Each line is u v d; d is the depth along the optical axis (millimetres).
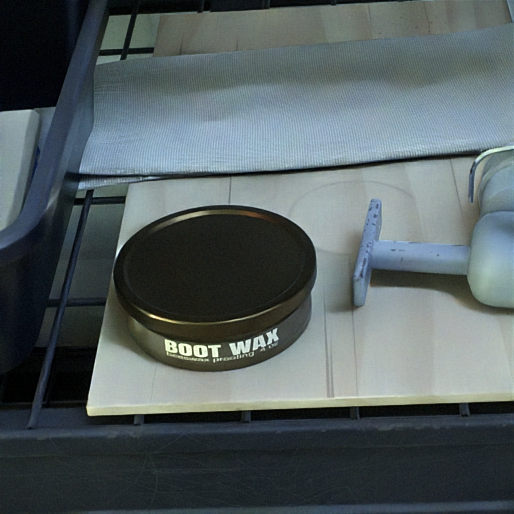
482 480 587
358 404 574
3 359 600
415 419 568
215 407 577
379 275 645
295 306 587
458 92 785
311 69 824
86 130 752
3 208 652
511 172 633
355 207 697
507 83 784
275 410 594
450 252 616
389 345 600
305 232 624
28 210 562
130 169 732
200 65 840
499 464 581
